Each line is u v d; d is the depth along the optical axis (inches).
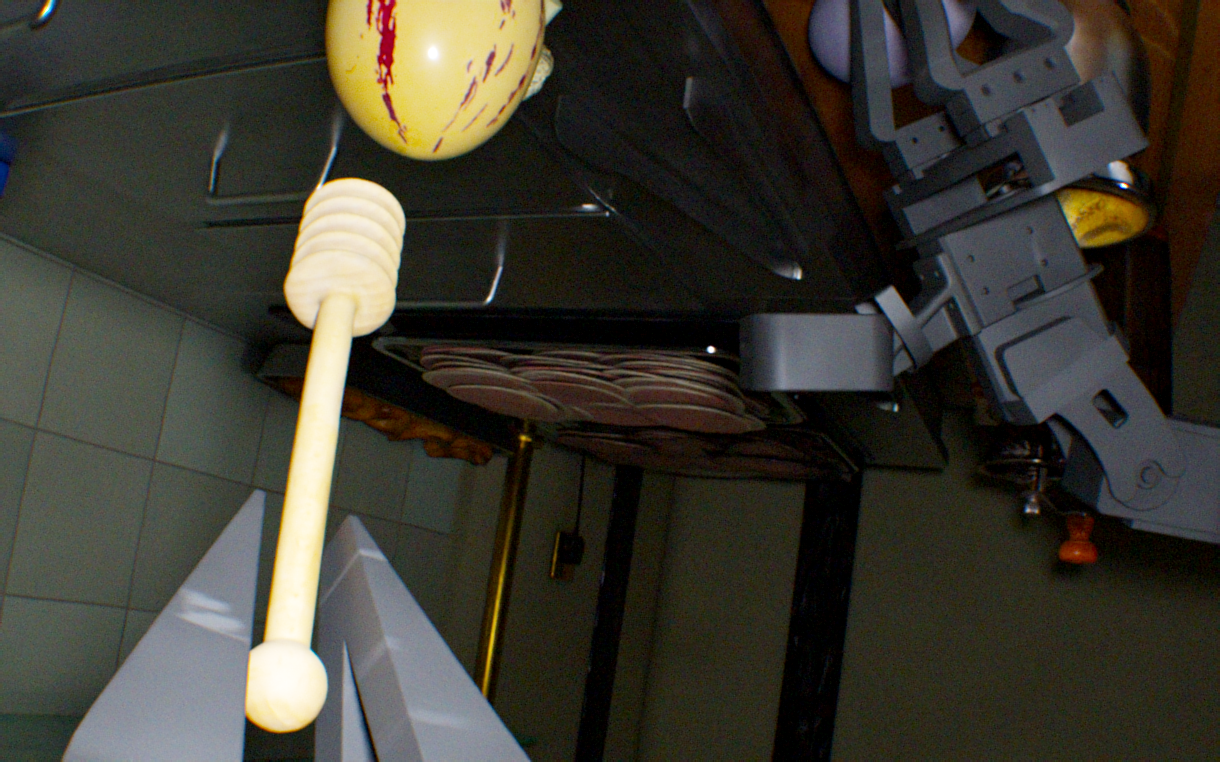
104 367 37.69
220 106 20.32
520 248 26.73
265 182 24.33
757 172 20.36
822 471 47.43
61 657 36.01
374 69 12.31
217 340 43.15
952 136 15.35
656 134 19.98
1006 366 13.42
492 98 12.79
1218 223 81.78
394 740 5.08
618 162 19.99
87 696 37.11
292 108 20.08
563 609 75.43
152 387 39.96
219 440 43.53
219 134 21.75
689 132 19.69
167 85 19.58
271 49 18.38
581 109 19.05
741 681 88.19
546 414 41.54
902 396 36.61
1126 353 13.16
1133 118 11.30
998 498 83.85
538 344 33.99
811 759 83.91
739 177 21.38
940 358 42.85
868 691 84.01
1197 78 19.58
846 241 28.70
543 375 35.59
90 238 31.91
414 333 36.46
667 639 91.56
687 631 91.07
